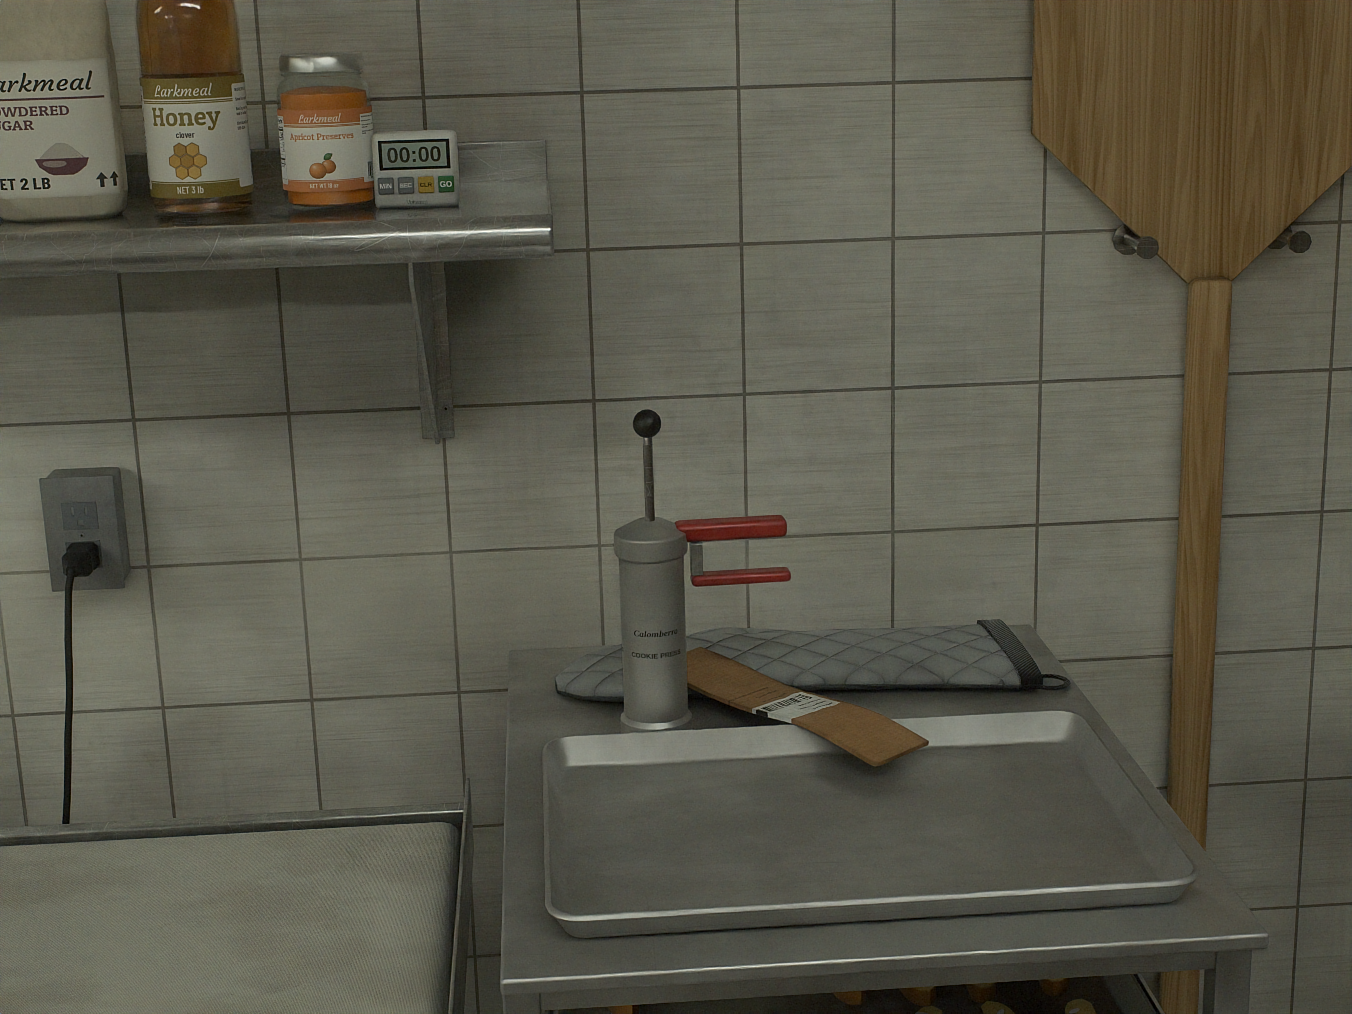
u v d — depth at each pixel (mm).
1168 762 2080
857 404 1980
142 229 1600
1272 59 1893
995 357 1978
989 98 1910
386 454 1957
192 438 1938
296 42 1848
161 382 1921
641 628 1650
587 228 1913
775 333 1955
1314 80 1902
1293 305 1987
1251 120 1907
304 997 1541
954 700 1770
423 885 1724
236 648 1998
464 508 1977
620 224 1915
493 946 2106
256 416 1937
